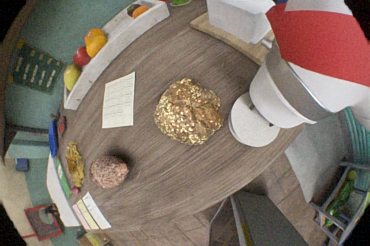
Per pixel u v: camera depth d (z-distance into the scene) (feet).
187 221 3.081
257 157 0.548
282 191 2.455
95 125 0.869
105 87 0.876
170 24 0.814
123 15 0.910
